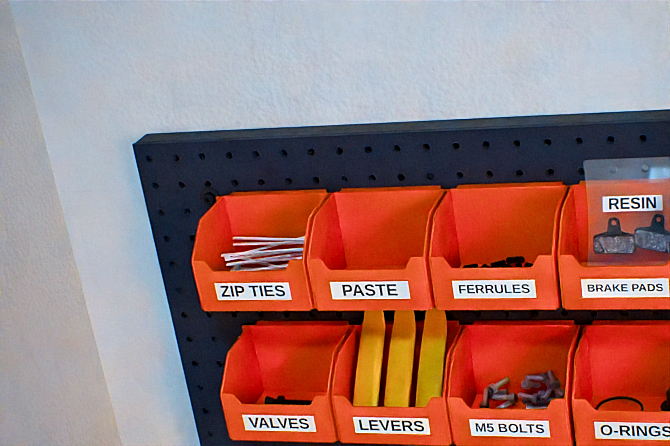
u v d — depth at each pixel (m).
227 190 1.213
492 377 1.210
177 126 1.234
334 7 1.146
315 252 1.130
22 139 1.242
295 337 1.246
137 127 1.245
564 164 1.119
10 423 1.220
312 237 1.123
